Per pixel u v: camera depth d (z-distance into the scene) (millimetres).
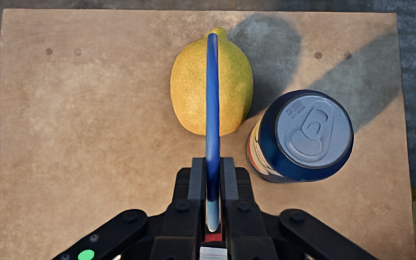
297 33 346
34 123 334
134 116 334
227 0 1027
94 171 325
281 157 210
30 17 353
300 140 208
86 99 337
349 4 1019
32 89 340
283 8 1020
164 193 320
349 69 339
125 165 325
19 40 349
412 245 309
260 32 347
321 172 210
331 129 209
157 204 319
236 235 110
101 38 348
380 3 1018
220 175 152
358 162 323
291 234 112
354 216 314
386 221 313
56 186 323
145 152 327
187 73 269
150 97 337
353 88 335
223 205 132
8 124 334
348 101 333
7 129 333
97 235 111
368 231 312
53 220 317
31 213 319
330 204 316
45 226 317
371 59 340
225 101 266
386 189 318
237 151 326
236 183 140
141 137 330
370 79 337
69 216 318
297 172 211
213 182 158
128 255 117
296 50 343
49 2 1034
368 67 339
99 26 350
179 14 351
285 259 118
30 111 336
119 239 109
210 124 154
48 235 315
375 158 323
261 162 246
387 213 314
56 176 325
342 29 346
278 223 123
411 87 972
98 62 344
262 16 350
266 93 336
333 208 316
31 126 333
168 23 350
